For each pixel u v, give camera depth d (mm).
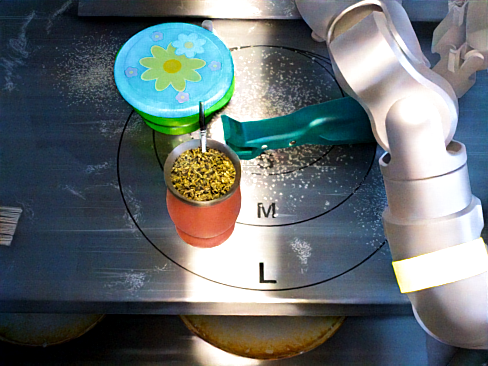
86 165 919
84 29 1035
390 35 499
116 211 886
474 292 535
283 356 1374
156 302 832
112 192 900
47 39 1024
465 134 956
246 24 1046
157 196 898
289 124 899
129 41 921
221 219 805
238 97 979
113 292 833
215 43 923
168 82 889
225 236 858
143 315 1431
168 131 933
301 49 1024
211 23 1016
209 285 839
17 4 1057
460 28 648
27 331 1407
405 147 514
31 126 948
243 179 913
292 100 978
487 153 941
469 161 934
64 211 885
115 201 893
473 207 532
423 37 1041
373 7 546
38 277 840
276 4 1021
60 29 1034
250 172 919
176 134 938
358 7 545
